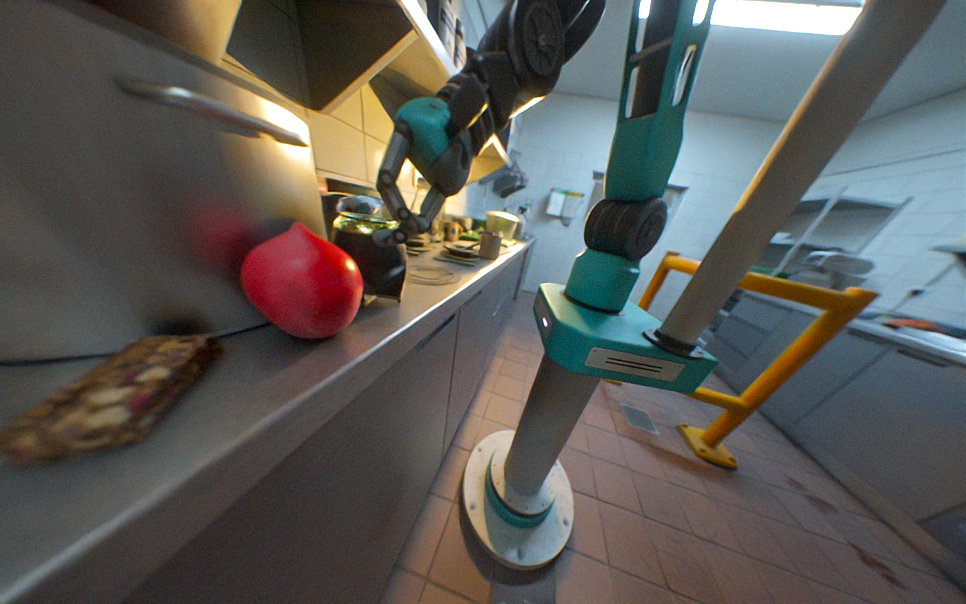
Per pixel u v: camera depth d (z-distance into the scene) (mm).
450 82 190
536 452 666
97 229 128
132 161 128
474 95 136
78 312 136
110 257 135
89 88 112
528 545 721
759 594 761
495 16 1388
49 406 105
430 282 421
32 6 97
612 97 2410
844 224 1929
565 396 550
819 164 226
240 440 123
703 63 1757
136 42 117
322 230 266
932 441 999
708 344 2313
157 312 156
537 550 715
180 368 139
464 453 999
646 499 974
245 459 127
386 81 774
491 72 184
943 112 1568
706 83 1947
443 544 717
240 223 175
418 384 400
